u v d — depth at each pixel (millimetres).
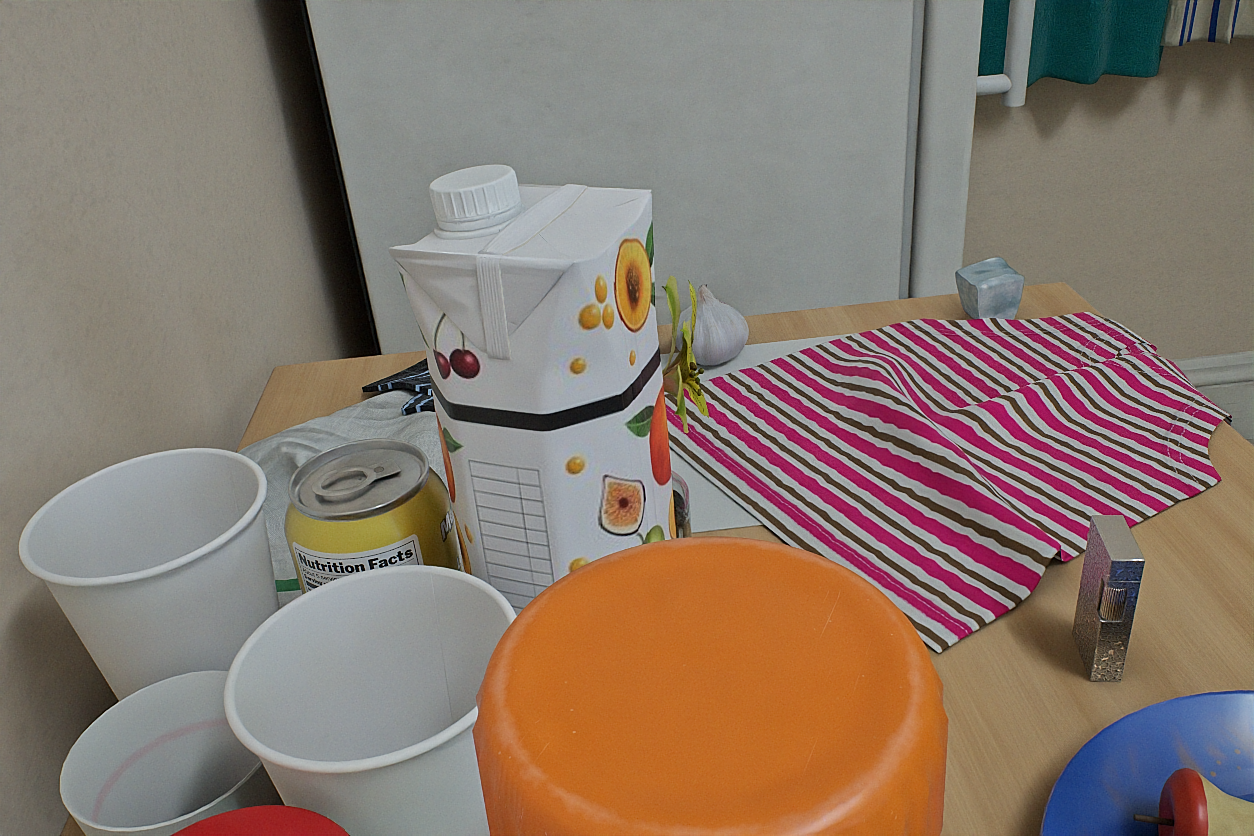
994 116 1644
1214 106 1666
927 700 66
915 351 722
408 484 421
